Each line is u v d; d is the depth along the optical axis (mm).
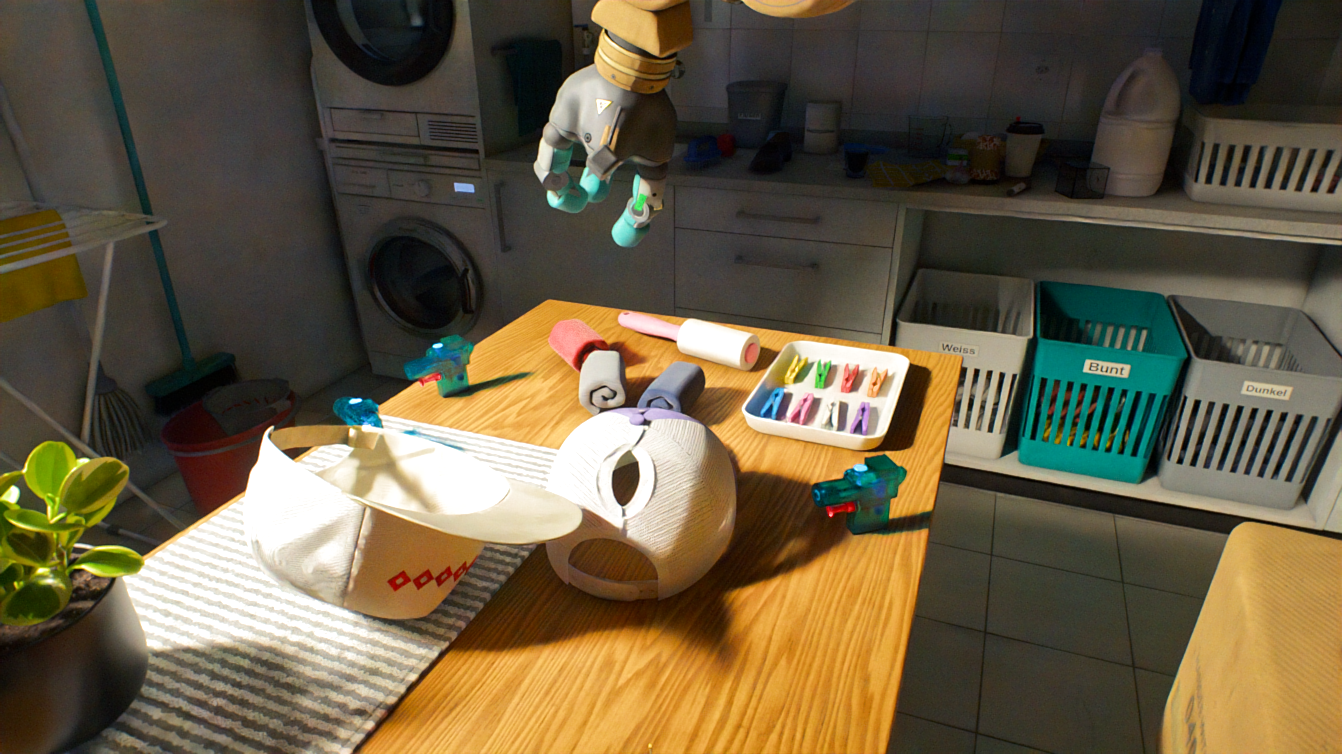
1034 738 1596
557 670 609
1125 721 1630
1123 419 2124
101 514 540
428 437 916
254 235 2613
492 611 666
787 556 729
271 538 585
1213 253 2390
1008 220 2557
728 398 1010
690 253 2341
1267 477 2056
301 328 2858
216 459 2166
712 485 683
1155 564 2076
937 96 2493
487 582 693
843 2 546
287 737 549
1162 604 1940
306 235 2811
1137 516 2253
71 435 1620
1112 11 2244
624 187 2330
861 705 579
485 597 676
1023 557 2104
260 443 2236
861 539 752
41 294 1758
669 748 547
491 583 691
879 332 2235
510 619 658
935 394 1019
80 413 2178
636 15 590
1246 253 2359
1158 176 1950
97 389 2145
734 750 545
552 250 2507
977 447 2307
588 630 646
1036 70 2368
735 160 2417
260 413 2266
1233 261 2380
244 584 691
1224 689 620
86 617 505
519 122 2493
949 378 1061
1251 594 631
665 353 1136
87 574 546
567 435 926
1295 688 544
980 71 2423
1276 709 530
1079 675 1742
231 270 2554
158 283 2332
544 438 921
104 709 527
